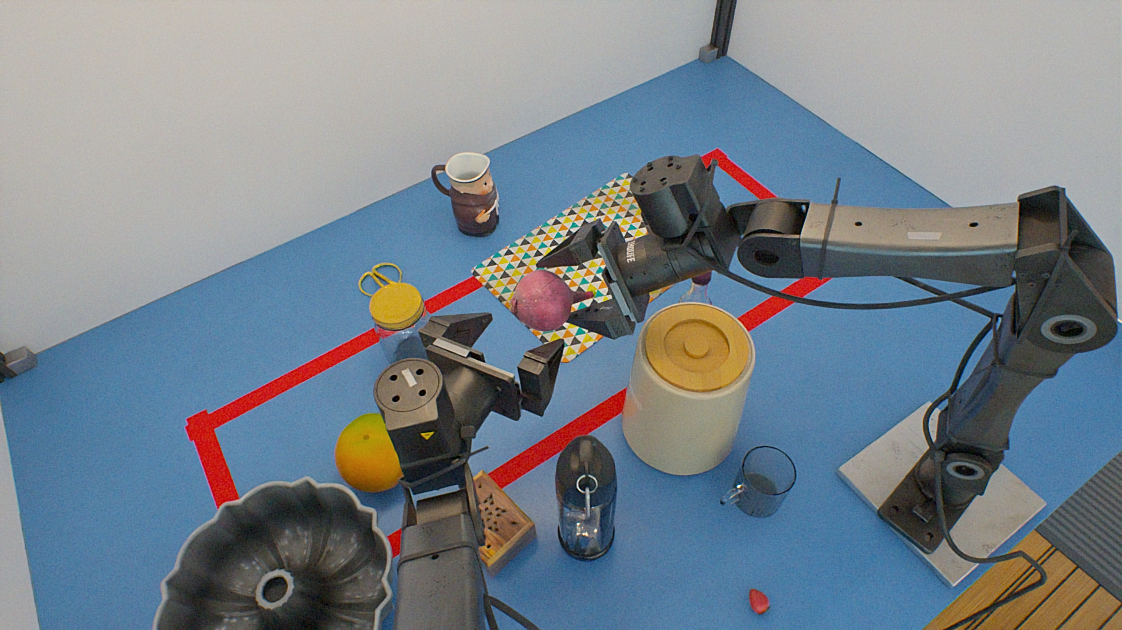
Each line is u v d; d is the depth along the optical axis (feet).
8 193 2.937
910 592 2.669
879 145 4.131
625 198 4.033
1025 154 3.406
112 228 3.301
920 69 3.671
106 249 3.356
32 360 3.444
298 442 3.160
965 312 3.461
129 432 3.224
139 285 3.593
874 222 2.008
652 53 4.585
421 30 3.513
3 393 3.382
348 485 3.023
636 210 3.970
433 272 3.754
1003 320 2.130
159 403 3.314
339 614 2.650
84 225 3.215
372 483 2.815
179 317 3.630
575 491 2.230
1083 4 2.897
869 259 1.981
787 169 4.147
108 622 2.712
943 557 2.698
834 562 2.748
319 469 3.074
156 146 3.155
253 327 3.572
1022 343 1.998
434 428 1.841
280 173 3.614
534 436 3.133
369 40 3.391
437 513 1.890
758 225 2.137
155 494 3.031
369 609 2.686
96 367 3.456
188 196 3.410
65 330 3.528
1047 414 3.105
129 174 3.172
